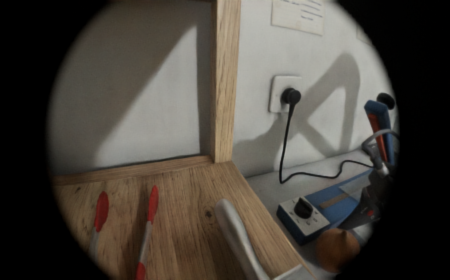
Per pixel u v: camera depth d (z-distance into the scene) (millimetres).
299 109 389
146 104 268
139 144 293
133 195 210
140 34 221
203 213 190
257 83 321
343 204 298
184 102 289
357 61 392
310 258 231
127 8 198
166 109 283
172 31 234
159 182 237
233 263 138
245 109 338
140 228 166
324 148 498
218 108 247
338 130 486
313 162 497
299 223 258
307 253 239
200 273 128
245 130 361
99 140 264
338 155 540
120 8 195
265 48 295
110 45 213
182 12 226
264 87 331
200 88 288
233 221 142
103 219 163
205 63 272
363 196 210
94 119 248
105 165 286
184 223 176
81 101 229
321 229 248
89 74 218
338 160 509
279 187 391
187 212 190
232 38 209
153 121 284
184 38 244
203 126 322
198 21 240
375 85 469
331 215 275
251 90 324
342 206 293
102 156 278
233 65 226
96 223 143
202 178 249
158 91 266
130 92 251
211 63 238
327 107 422
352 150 578
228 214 148
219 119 255
